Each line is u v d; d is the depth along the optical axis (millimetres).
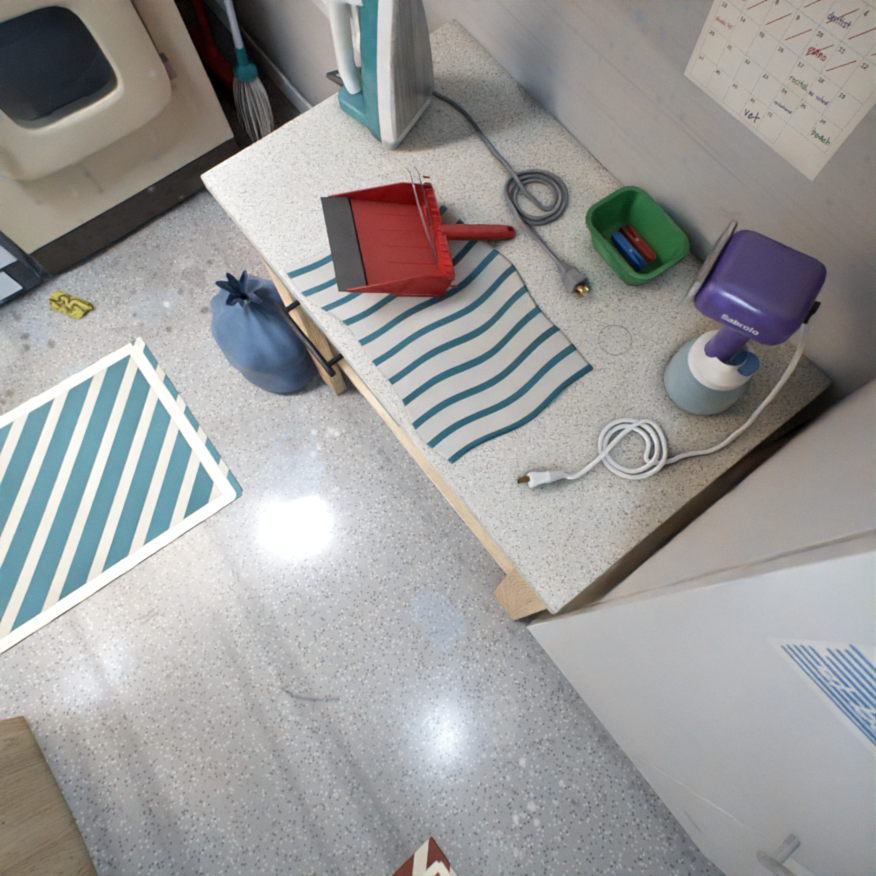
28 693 1684
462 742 1635
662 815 1587
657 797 1598
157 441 1877
